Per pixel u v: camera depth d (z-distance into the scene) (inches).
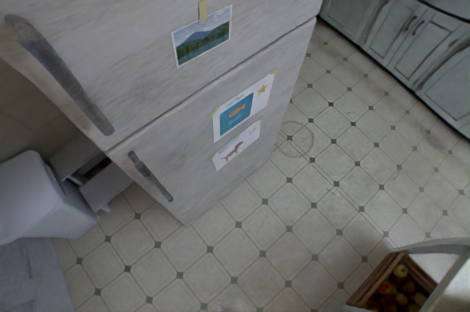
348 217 68.69
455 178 73.74
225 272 62.73
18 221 44.42
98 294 59.44
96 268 61.81
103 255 63.15
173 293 60.46
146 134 25.34
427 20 64.82
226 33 22.41
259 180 72.03
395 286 58.72
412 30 68.99
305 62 88.96
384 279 54.68
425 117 81.96
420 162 75.51
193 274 62.33
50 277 55.86
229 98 31.29
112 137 22.29
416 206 70.14
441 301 35.00
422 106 83.65
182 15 17.93
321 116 80.68
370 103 83.17
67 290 58.57
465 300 35.32
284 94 42.97
